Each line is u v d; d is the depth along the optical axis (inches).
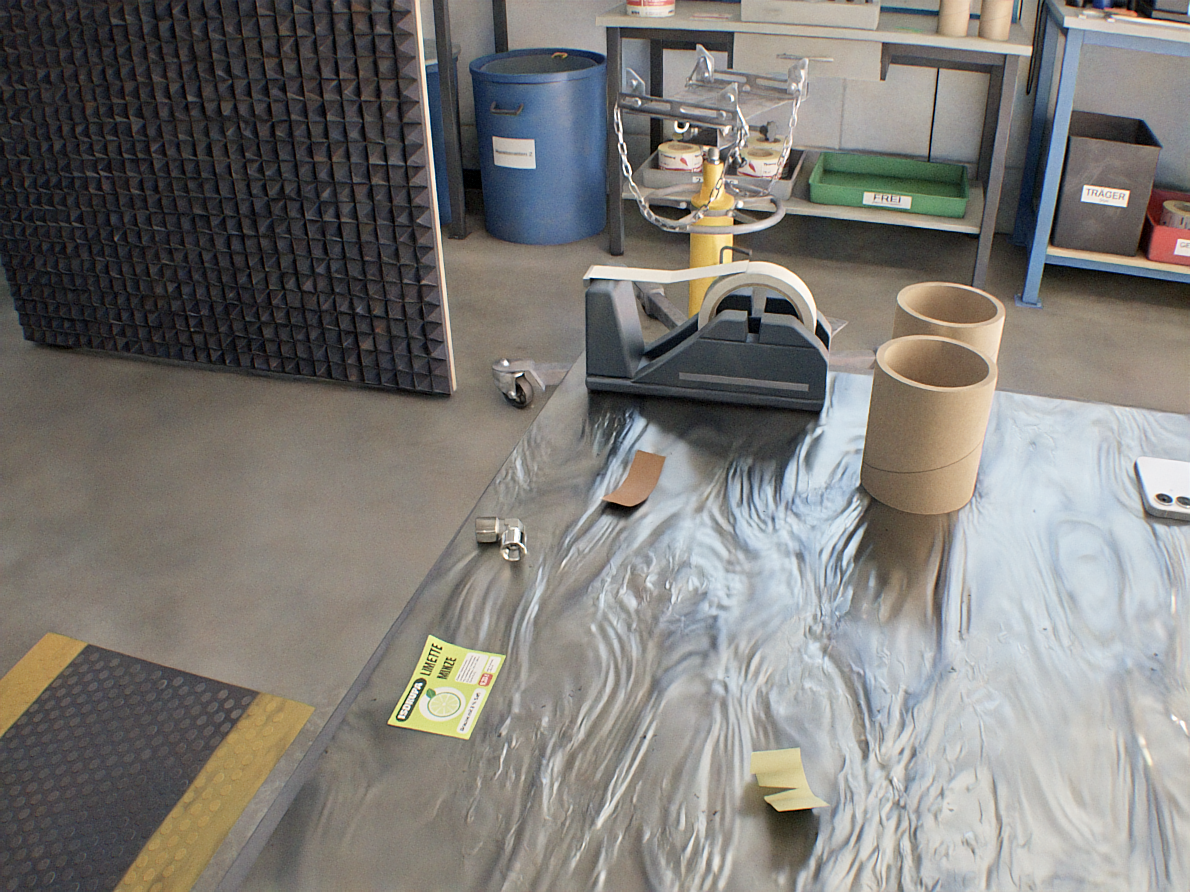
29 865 55.54
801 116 141.46
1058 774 20.96
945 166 132.85
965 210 124.91
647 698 23.28
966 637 24.71
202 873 56.11
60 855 56.37
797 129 142.67
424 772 21.46
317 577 79.37
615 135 125.53
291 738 65.16
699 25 114.34
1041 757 21.39
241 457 94.38
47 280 109.07
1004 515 28.96
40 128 97.67
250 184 94.75
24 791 60.35
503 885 19.09
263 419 100.29
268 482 90.76
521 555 27.46
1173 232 113.30
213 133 91.90
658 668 24.09
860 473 30.81
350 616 75.49
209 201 96.87
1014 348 111.35
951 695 23.09
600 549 27.96
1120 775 20.81
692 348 33.54
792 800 20.35
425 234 92.04
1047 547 27.65
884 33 108.94
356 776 21.35
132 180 98.13
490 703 23.17
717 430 33.11
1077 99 128.76
